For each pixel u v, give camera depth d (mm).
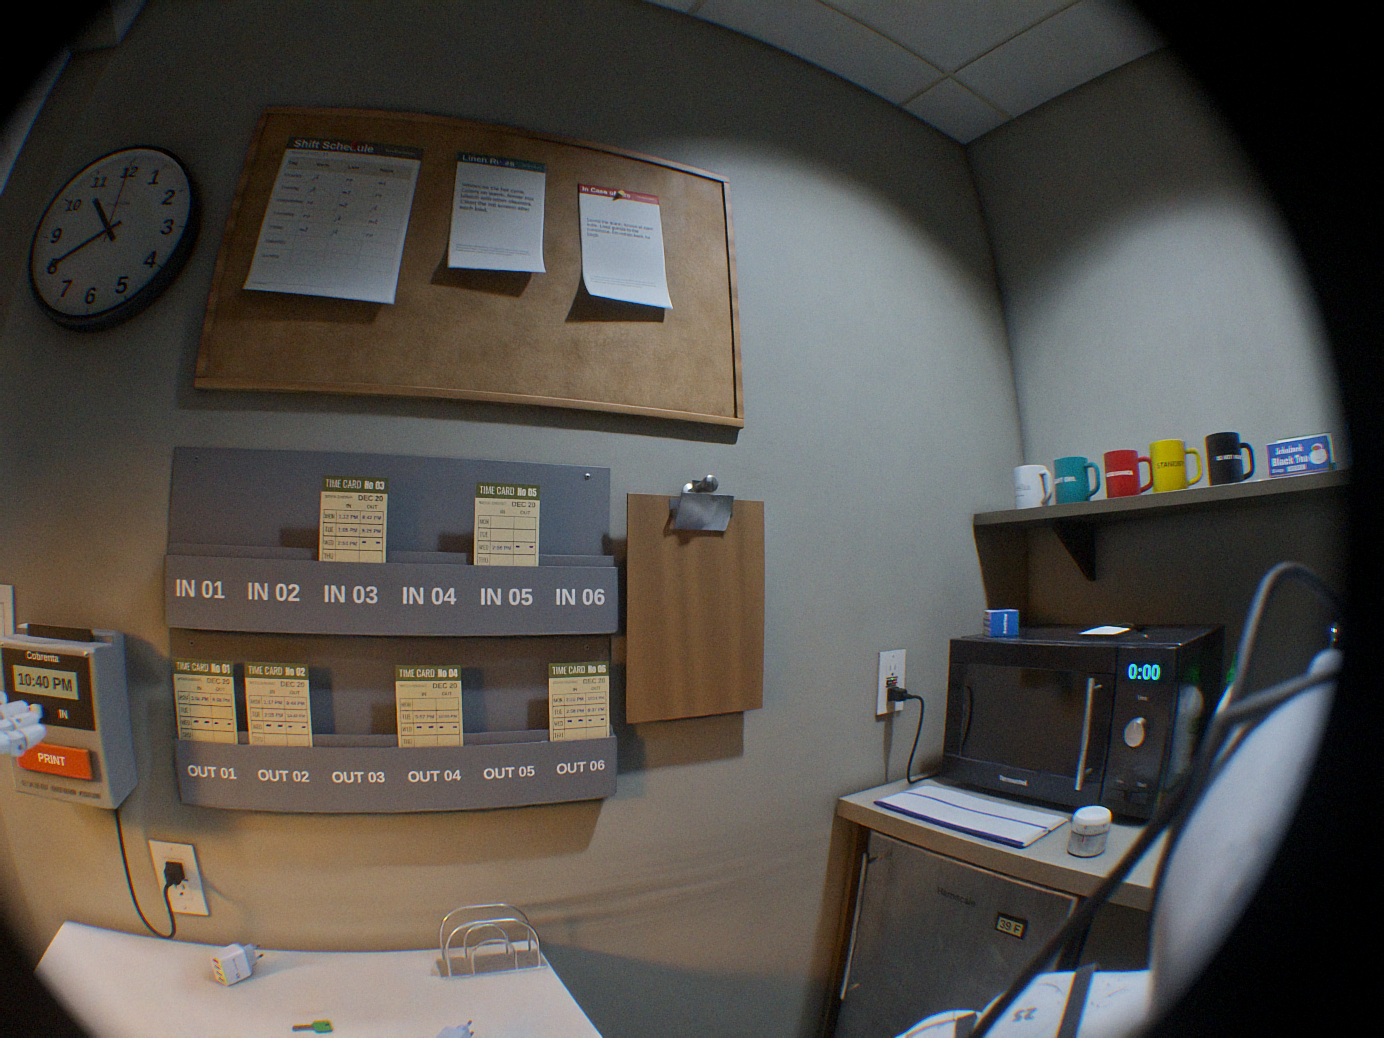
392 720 824
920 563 1213
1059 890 683
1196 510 895
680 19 1107
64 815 608
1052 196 1222
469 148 906
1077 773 783
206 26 726
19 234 607
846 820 1110
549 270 945
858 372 1181
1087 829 653
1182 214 881
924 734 1199
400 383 852
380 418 849
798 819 1066
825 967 1083
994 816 860
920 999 864
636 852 946
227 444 764
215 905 690
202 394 751
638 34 1061
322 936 749
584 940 901
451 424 887
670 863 967
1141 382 1066
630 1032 915
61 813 606
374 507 808
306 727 757
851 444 1159
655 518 960
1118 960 530
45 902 559
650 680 941
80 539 667
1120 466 996
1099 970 265
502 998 689
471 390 890
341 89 834
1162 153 883
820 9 1043
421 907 812
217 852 706
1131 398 1095
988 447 1335
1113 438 1148
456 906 832
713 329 1048
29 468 633
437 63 899
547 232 948
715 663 983
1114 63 901
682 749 987
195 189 709
